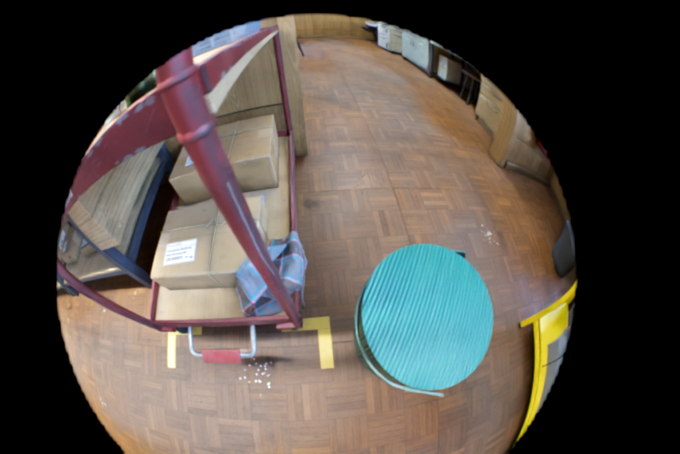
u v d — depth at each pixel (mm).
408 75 1674
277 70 605
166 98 77
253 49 182
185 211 633
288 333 782
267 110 848
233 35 243
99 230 419
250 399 700
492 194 989
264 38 233
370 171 1043
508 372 656
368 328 446
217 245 577
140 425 628
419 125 1217
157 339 784
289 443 638
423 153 1099
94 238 440
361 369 726
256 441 641
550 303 733
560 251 713
